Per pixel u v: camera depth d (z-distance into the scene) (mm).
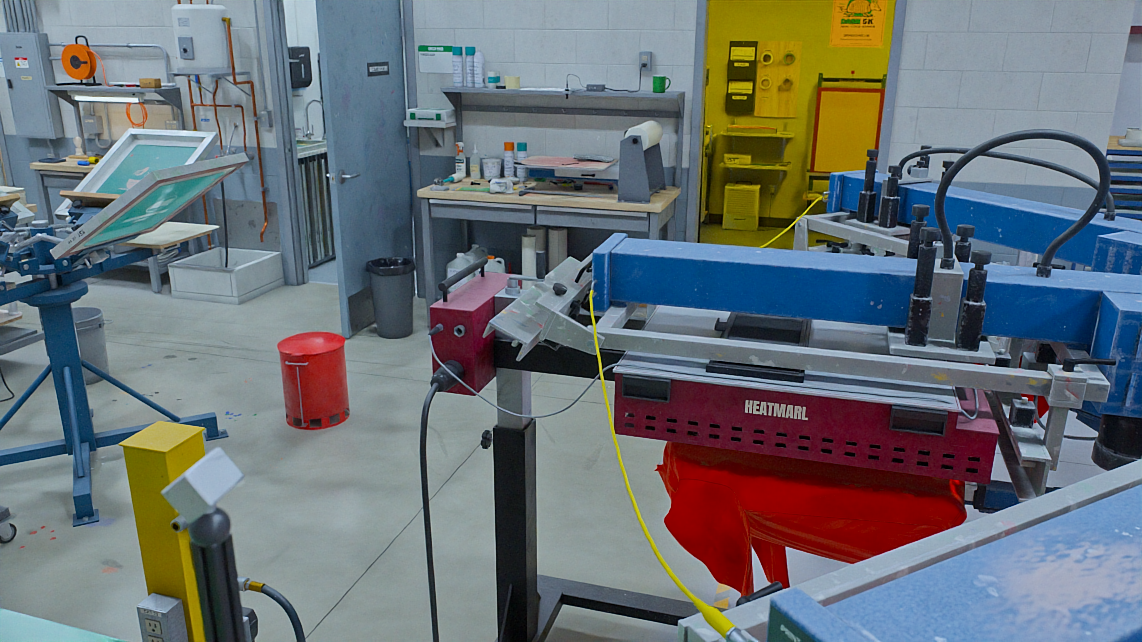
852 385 1785
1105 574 832
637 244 2101
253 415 4374
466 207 5305
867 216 2986
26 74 6594
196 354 5186
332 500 3594
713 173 8645
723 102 8416
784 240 8102
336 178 5128
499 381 2267
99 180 4104
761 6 8065
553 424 4298
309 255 6980
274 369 4966
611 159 5285
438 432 4205
